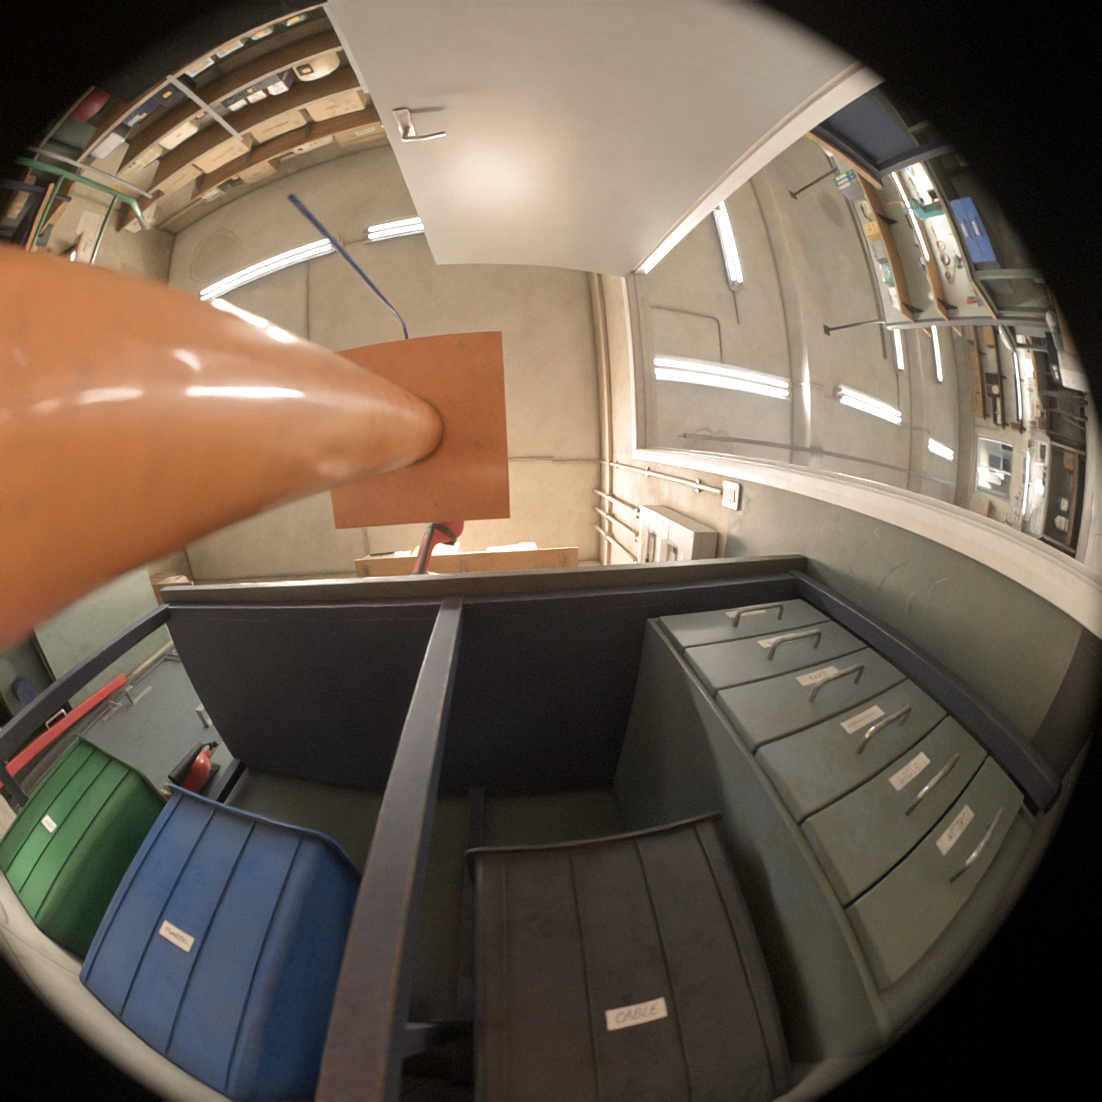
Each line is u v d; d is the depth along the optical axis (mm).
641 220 869
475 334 528
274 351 117
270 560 2787
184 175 761
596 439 2438
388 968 121
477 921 221
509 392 2337
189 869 207
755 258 1762
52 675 777
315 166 1512
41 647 720
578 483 2553
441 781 846
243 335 96
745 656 461
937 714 197
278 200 1626
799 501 671
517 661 704
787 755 272
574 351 2219
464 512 637
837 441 2288
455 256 1334
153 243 1351
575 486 2561
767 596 652
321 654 709
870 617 417
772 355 2091
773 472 749
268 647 709
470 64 221
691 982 121
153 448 64
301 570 2815
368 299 2075
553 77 255
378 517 641
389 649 699
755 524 872
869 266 1410
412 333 2183
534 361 2255
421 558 1191
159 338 55
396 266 1983
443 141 526
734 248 1699
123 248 1046
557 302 2090
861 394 2021
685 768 446
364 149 1475
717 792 347
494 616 669
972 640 184
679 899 208
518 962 177
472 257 1349
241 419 100
